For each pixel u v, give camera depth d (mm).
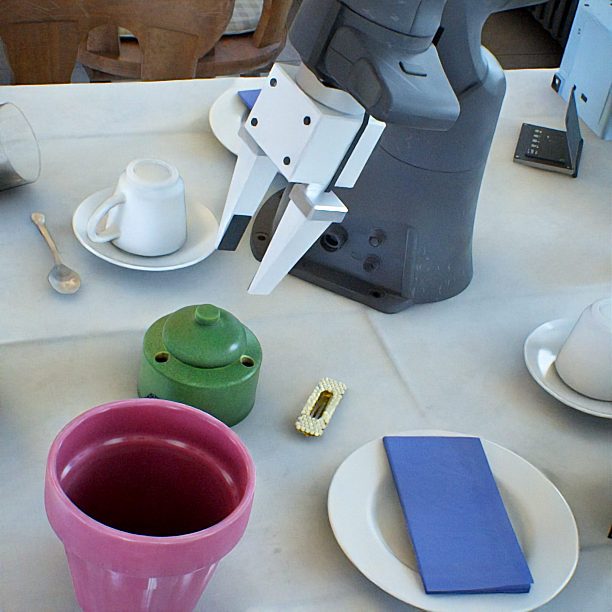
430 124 908
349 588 1077
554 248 1487
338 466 1178
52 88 1585
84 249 1360
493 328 1361
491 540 1102
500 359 1325
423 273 1352
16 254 1338
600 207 1565
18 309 1275
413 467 1155
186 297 1325
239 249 1399
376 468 1158
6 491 1100
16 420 1163
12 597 1021
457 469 1161
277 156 968
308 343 1299
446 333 1344
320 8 914
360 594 1074
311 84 947
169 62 1780
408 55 917
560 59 3539
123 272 1341
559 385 1289
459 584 1062
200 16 1749
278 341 1295
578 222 1534
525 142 1639
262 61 2363
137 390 1207
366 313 1347
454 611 1047
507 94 1740
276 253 997
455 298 1391
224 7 1737
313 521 1125
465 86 1242
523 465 1184
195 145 1538
